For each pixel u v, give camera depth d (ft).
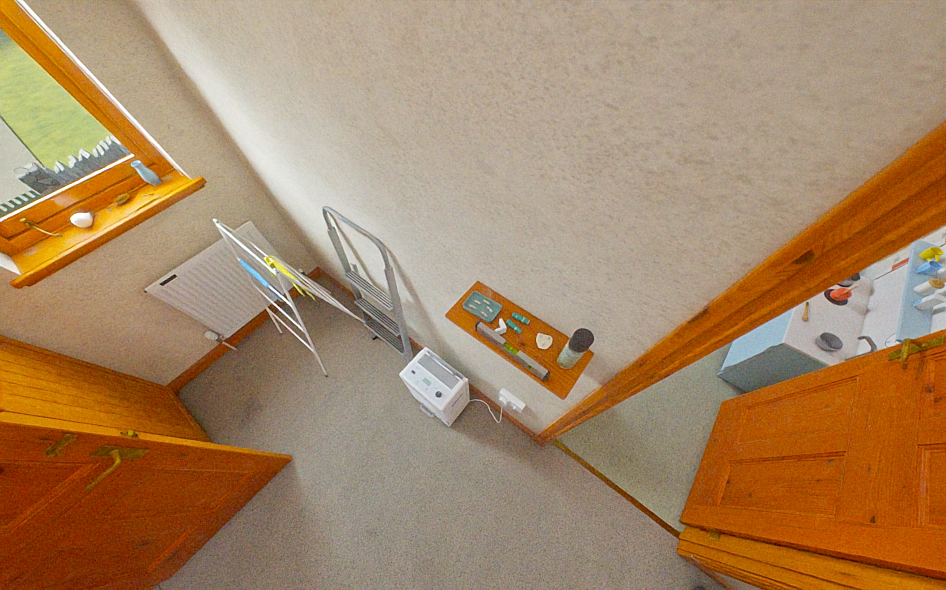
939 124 0.779
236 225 6.039
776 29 0.835
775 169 1.037
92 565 3.881
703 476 5.521
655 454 5.960
